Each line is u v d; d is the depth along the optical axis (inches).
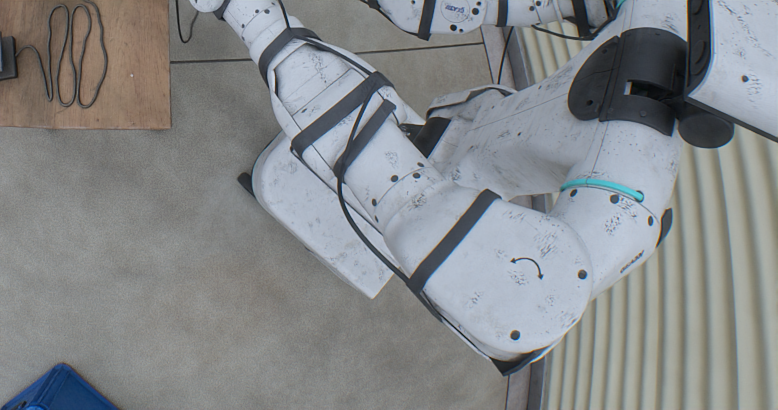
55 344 43.39
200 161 54.05
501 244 8.13
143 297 46.57
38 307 45.56
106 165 53.87
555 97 12.90
